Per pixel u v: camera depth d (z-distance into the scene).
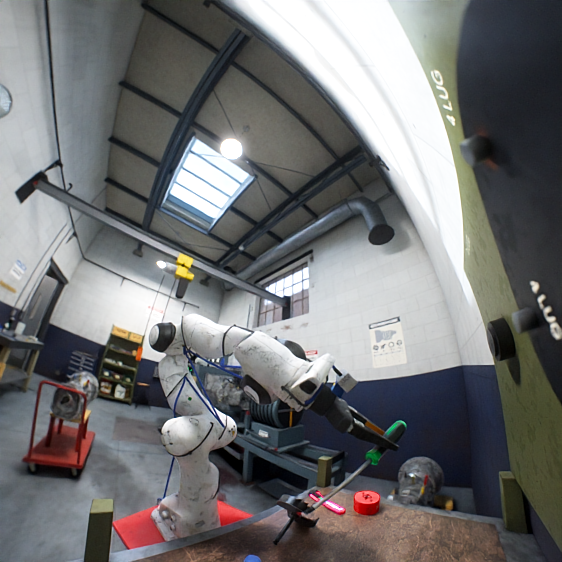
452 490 0.664
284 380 0.288
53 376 2.149
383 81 0.254
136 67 1.386
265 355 0.315
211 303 6.221
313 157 3.002
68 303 2.990
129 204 3.889
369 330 2.299
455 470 0.777
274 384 0.296
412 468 0.811
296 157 3.030
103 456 0.957
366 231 2.985
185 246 5.434
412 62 0.127
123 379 3.420
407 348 1.815
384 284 2.393
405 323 1.959
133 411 2.729
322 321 2.979
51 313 2.496
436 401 1.296
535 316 0.076
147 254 5.121
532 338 0.082
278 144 2.828
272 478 1.453
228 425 0.434
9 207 0.852
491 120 0.054
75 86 0.868
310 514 0.268
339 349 2.525
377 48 0.162
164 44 1.214
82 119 1.320
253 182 3.421
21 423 0.636
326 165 3.115
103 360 2.989
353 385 0.256
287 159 3.077
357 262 2.904
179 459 0.284
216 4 0.500
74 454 0.656
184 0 0.781
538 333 0.073
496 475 0.214
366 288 2.598
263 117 2.409
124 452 1.209
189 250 5.540
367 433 0.207
